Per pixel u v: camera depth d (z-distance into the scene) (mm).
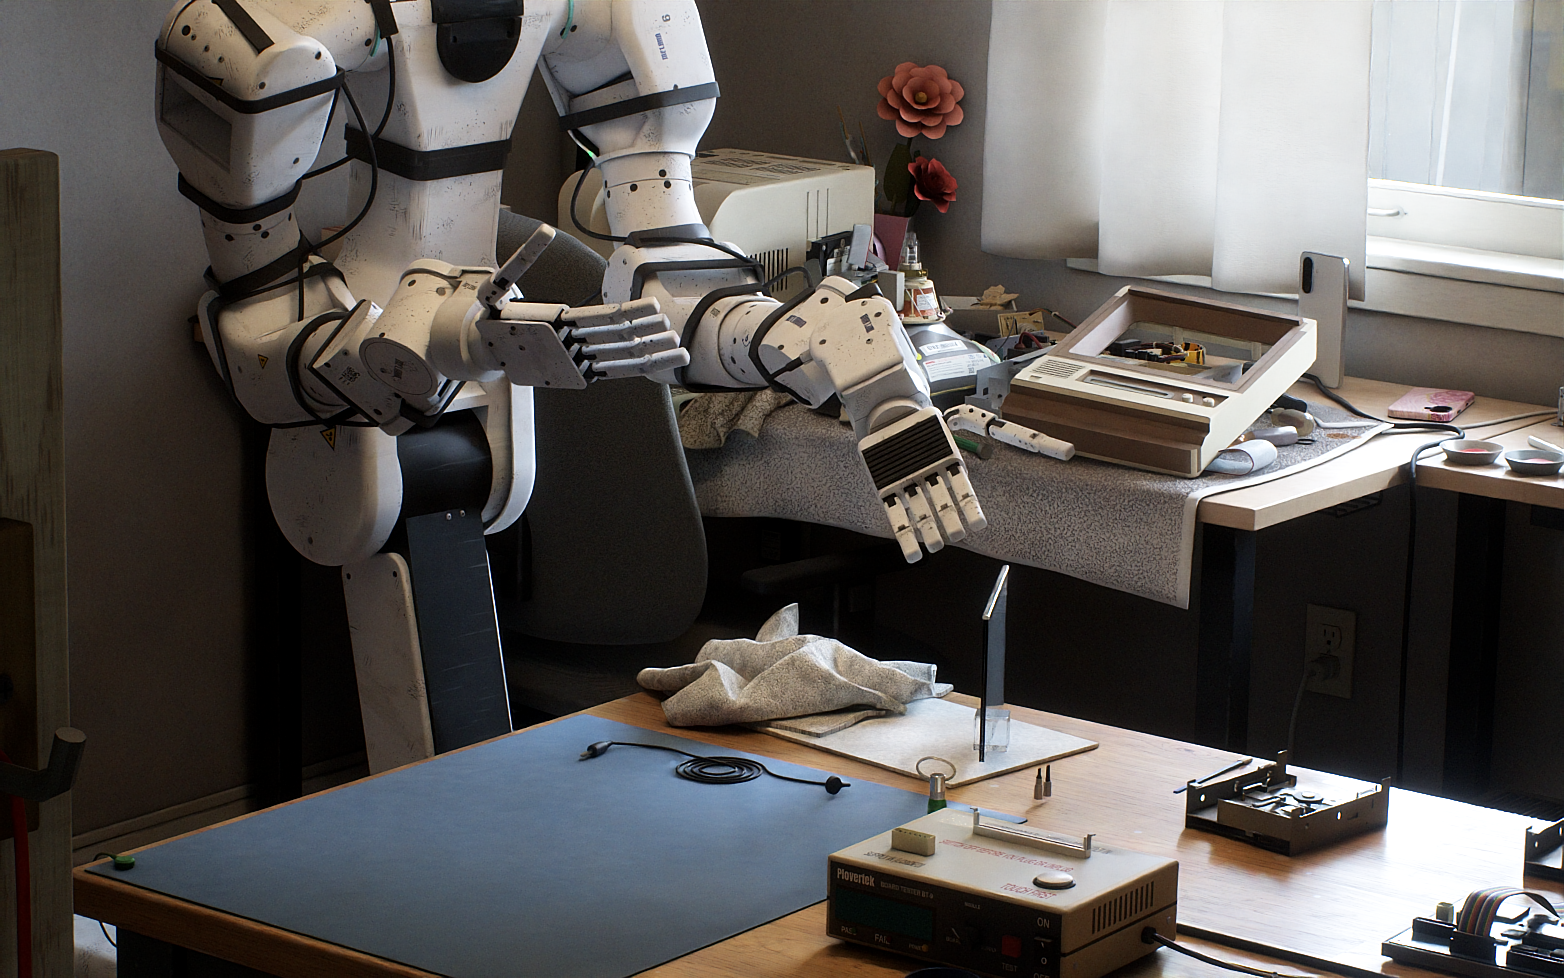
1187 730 5404
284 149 3685
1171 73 5170
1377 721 5225
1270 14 5035
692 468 4860
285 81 3641
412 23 3749
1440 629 5147
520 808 3205
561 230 5037
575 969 2840
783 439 4758
